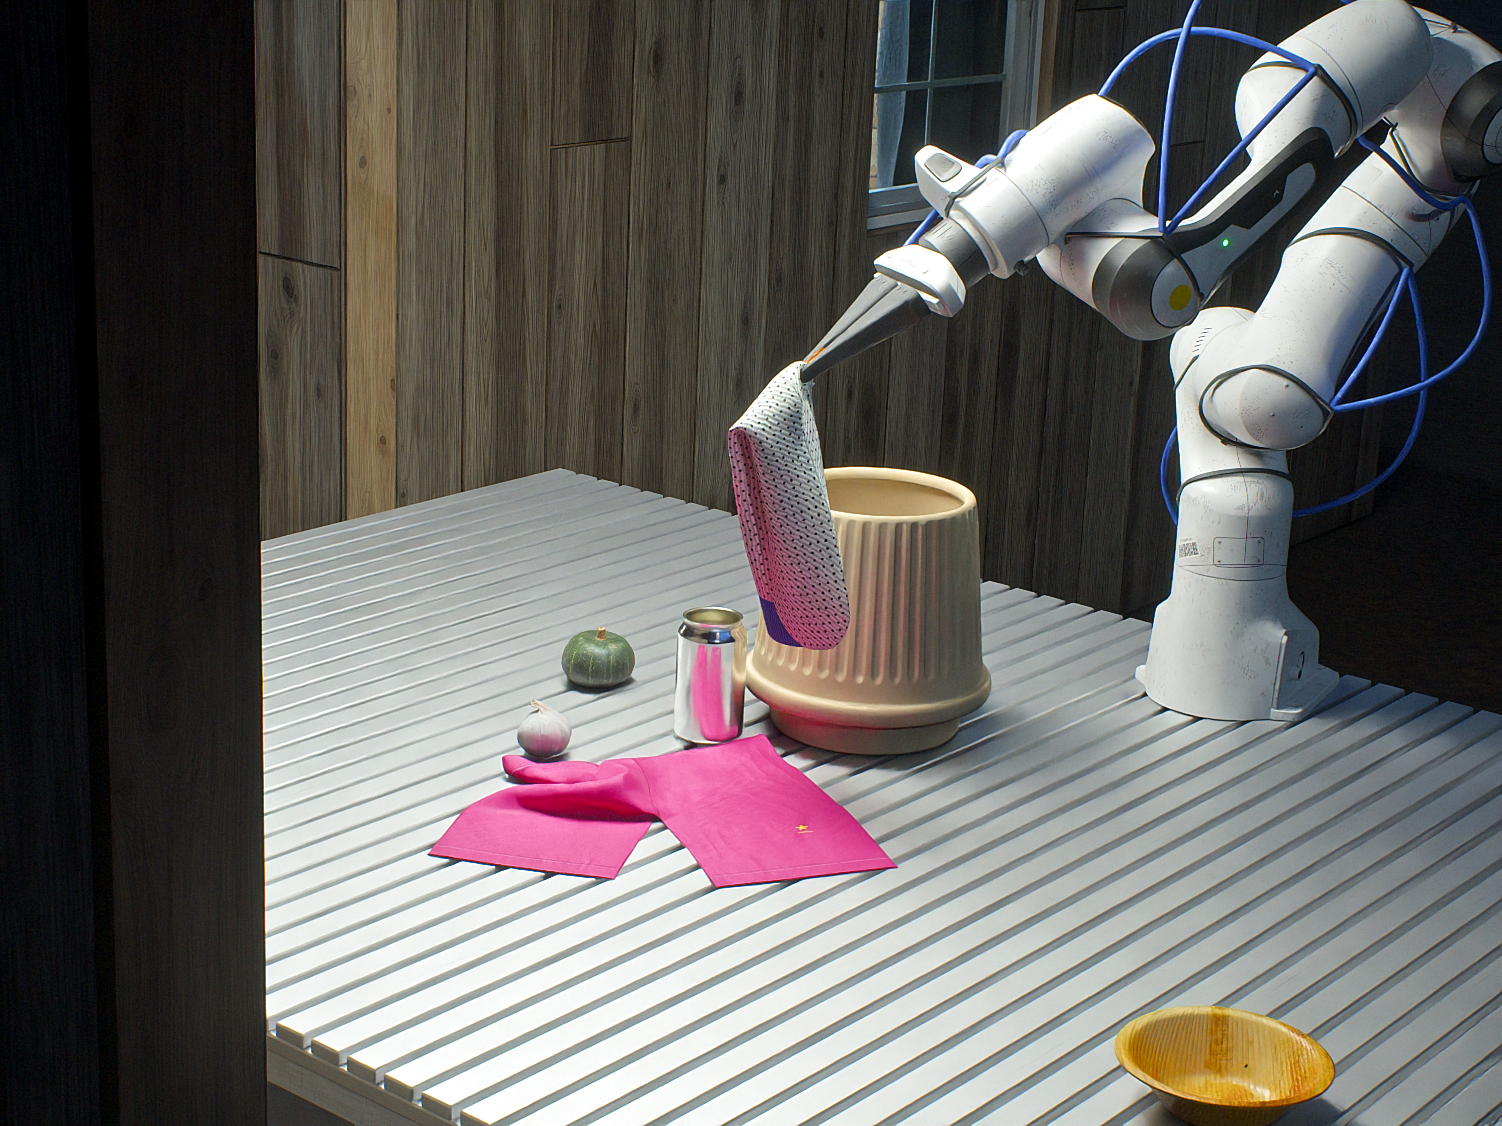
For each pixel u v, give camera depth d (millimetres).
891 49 4810
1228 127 5779
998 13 5249
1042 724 2556
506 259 4073
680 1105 1794
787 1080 1834
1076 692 2651
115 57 1307
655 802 2302
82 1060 1434
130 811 1420
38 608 1345
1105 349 5567
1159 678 2632
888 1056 1875
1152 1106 1819
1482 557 6506
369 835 2223
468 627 2772
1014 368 5297
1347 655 5712
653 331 4387
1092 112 2256
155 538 1393
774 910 2109
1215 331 2551
